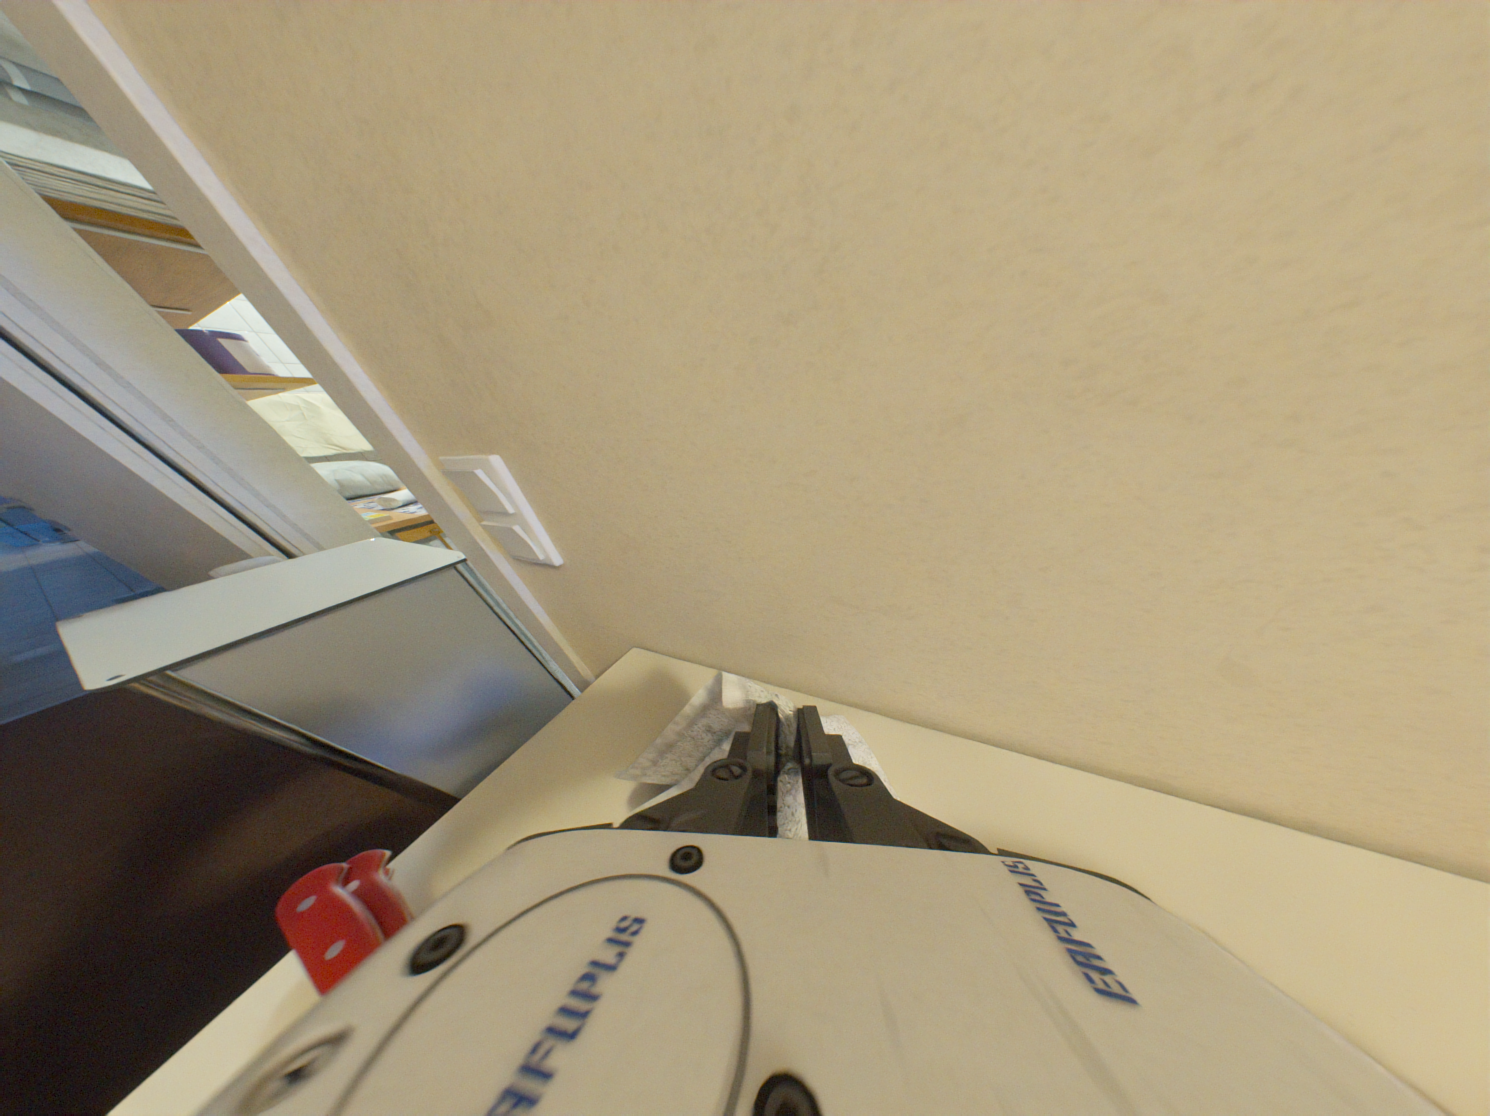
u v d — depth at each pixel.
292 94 0.161
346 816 0.895
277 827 0.882
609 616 0.407
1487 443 0.098
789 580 0.247
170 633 0.483
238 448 0.752
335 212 0.193
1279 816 0.216
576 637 0.499
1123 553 0.153
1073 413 0.128
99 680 0.393
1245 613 0.150
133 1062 0.556
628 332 0.173
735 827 0.062
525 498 0.310
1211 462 0.123
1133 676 0.191
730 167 0.121
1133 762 0.234
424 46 0.131
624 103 0.120
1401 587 0.125
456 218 0.169
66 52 0.179
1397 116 0.075
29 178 0.575
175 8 0.156
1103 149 0.091
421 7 0.124
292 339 0.268
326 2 0.134
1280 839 0.202
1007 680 0.229
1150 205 0.094
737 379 0.168
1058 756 0.260
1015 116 0.093
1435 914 0.171
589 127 0.128
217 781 1.015
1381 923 0.169
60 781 1.052
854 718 0.299
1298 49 0.075
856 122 0.104
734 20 0.100
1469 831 0.175
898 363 0.139
